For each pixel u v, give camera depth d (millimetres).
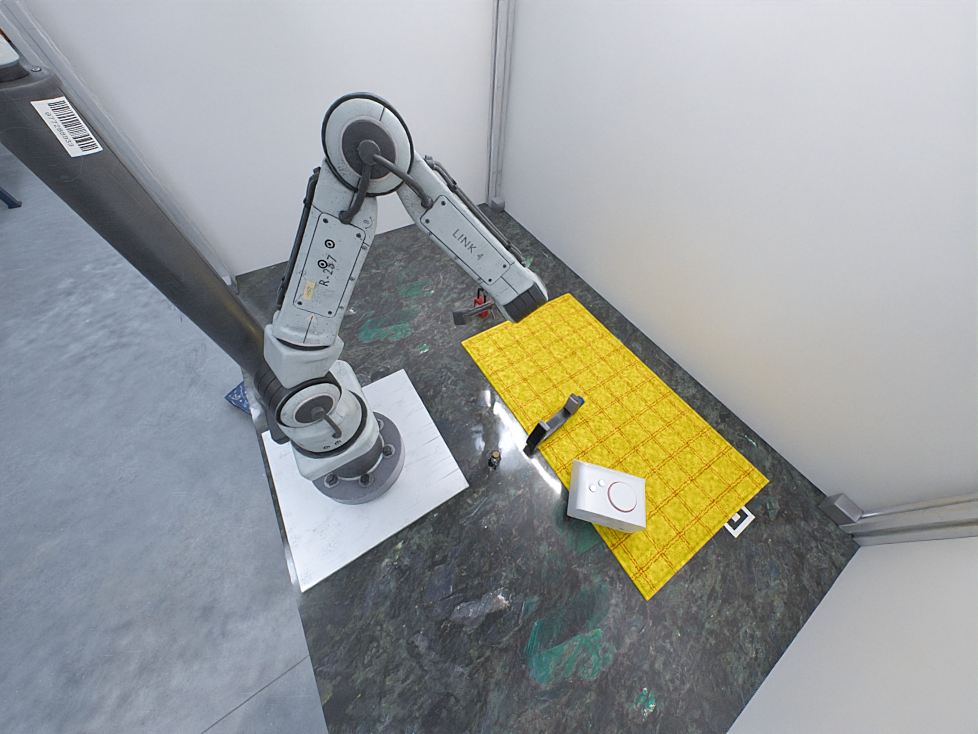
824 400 586
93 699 1000
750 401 705
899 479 542
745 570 570
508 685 471
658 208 700
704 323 720
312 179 277
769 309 601
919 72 372
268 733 978
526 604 526
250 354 415
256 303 872
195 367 1694
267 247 920
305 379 364
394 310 883
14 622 1091
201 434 1492
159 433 1484
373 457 564
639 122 659
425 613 513
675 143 619
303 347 335
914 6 358
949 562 456
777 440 690
